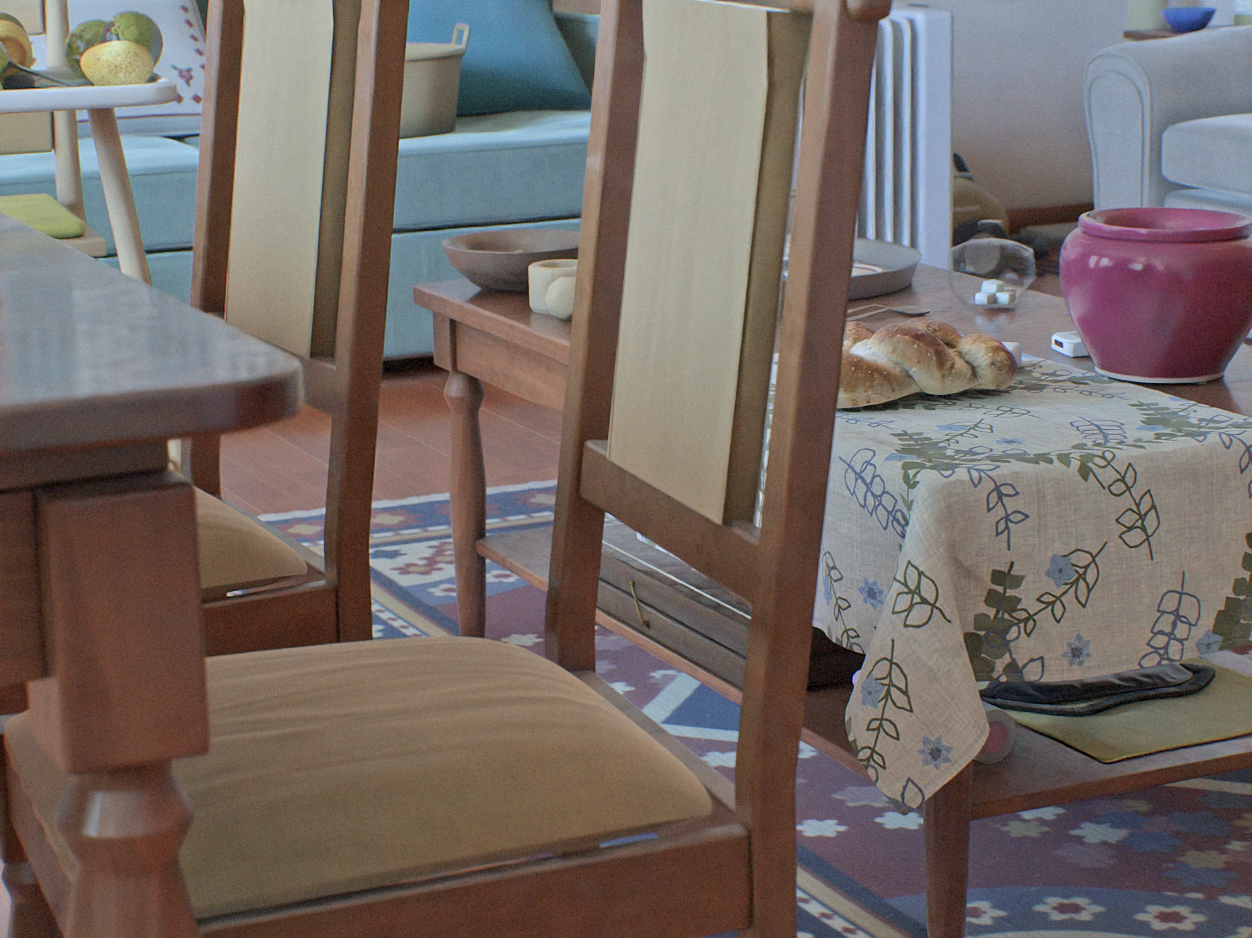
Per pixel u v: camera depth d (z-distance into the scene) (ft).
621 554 10.164
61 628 4.226
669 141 5.730
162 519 4.258
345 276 7.015
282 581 7.100
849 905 8.651
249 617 6.999
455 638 6.047
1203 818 9.335
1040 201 22.317
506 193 16.824
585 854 5.213
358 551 7.096
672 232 5.690
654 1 5.818
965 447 8.082
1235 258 8.719
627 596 10.053
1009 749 8.536
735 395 5.428
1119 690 9.106
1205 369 8.875
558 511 6.321
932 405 8.664
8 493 4.232
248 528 7.204
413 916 5.063
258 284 7.555
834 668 9.314
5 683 4.287
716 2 5.505
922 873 8.901
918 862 8.995
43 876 5.574
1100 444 8.076
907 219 18.323
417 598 12.176
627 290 5.961
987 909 8.598
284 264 7.379
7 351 4.310
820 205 5.081
